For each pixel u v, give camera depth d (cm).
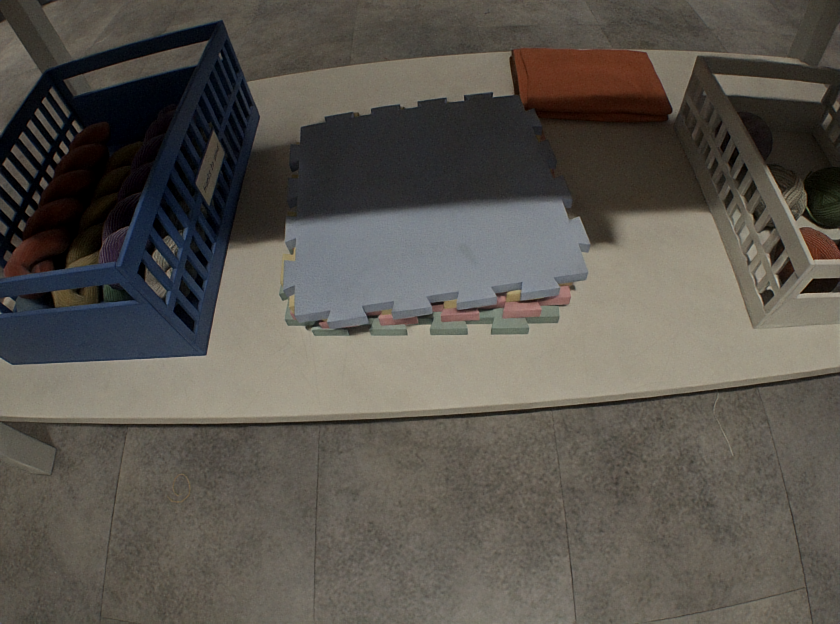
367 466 62.5
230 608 54.4
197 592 55.6
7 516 61.8
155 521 60.6
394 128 58.9
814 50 68.1
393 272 48.1
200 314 51.2
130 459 65.4
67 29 150.0
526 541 55.8
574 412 63.2
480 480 60.2
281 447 64.7
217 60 56.7
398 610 53.2
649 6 113.5
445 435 63.6
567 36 107.0
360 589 54.8
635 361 46.9
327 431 65.3
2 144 52.2
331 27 118.3
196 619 53.8
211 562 57.5
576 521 56.3
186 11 137.5
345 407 47.7
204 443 65.8
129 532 60.0
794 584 48.1
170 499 62.0
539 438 62.1
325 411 47.6
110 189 60.4
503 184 52.5
